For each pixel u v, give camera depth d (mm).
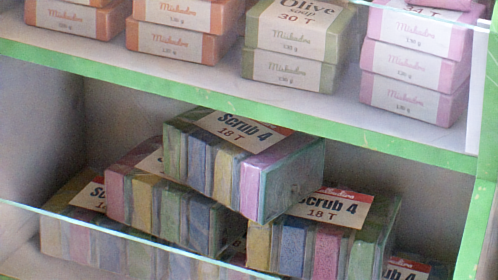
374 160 1093
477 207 850
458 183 1074
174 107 1142
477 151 833
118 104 1163
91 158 1207
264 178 955
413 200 1099
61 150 1149
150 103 1149
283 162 973
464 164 851
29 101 1066
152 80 910
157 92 913
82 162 1201
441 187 1082
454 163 854
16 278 1065
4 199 961
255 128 1018
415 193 1095
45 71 1082
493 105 784
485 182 849
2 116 1026
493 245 942
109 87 1157
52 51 929
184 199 1012
